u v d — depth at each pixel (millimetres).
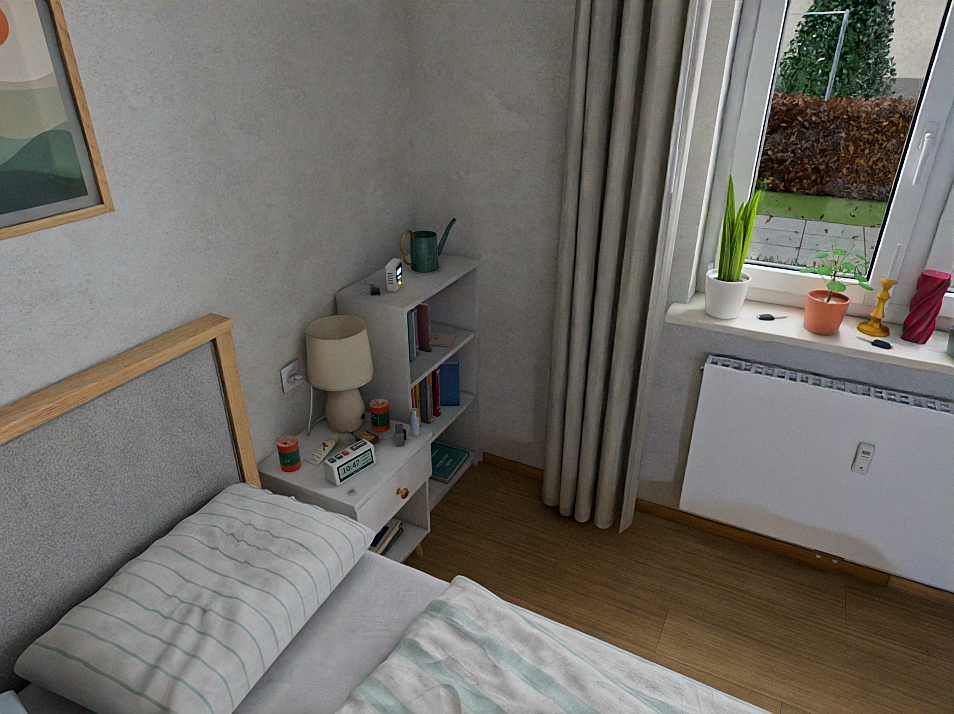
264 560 1426
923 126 1752
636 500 2556
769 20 1812
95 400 1378
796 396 1995
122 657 1208
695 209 2012
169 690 1157
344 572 1524
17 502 1264
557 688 1222
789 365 2077
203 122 1563
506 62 2093
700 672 1939
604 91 1761
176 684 1162
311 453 1999
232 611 1293
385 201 2303
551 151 2146
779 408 2035
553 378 2220
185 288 1618
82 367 1420
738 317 2043
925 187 1807
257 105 1699
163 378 1516
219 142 1617
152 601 1324
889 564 2081
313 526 1525
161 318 1574
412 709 1178
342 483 1882
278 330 1951
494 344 2577
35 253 1282
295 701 1296
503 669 1255
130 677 1179
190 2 1466
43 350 1336
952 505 1915
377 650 1397
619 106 1730
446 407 2593
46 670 1231
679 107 1709
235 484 1700
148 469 1532
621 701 1198
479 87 2169
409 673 1245
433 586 1556
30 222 1240
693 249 2065
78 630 1259
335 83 1945
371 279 2238
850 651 2003
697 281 2227
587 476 2299
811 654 1993
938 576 2023
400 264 2142
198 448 1656
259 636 1283
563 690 1219
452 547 2402
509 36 2054
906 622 2099
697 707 1237
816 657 1984
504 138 2203
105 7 1302
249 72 1653
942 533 1963
